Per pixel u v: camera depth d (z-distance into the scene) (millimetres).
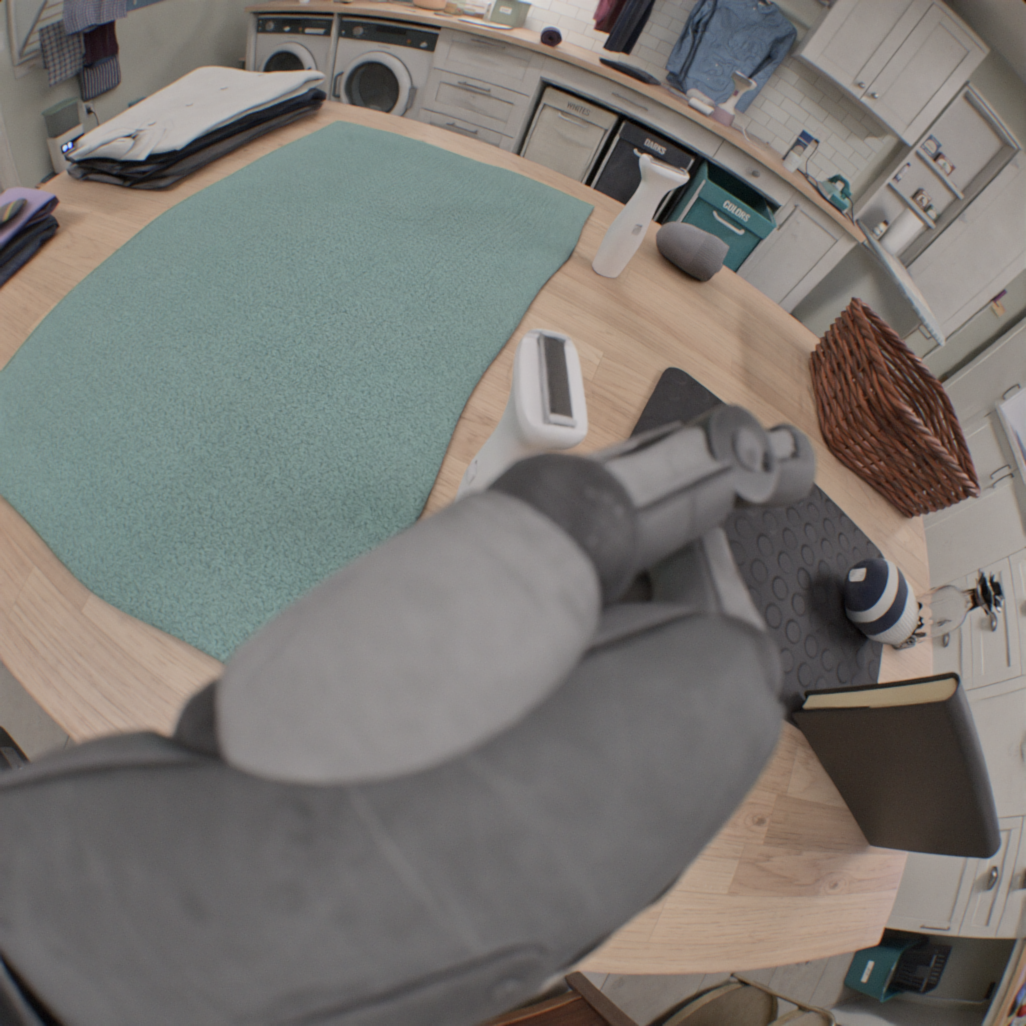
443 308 343
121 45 800
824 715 254
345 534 249
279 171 375
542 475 52
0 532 170
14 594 163
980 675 1178
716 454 64
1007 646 1093
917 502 435
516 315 361
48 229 251
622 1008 764
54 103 725
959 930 553
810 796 268
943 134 955
